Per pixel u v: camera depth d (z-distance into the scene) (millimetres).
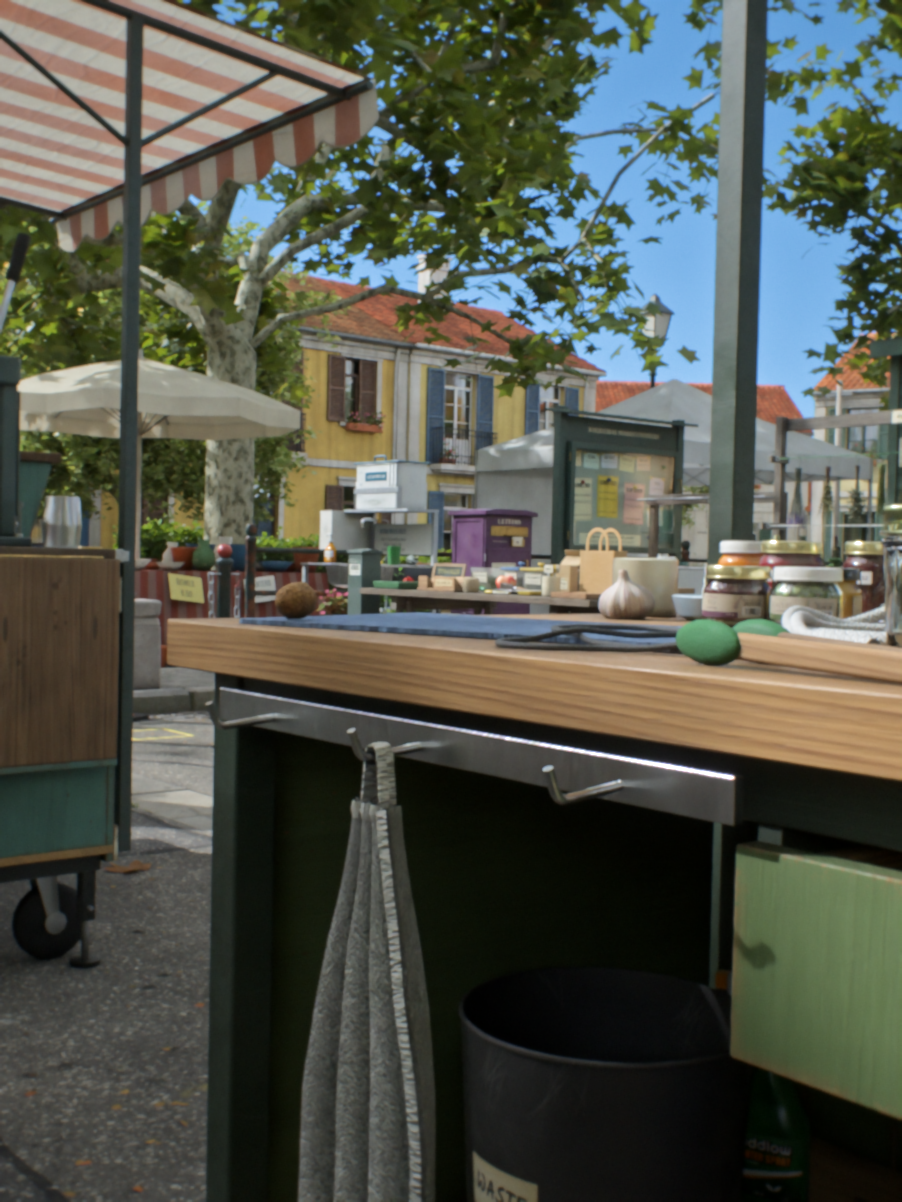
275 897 1225
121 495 3045
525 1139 1046
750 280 1657
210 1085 1182
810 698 668
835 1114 1540
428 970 1338
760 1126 1373
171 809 4929
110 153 4007
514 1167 1054
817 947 676
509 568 6706
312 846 1247
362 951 876
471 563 8942
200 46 3196
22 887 3738
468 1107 1109
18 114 3722
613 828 1493
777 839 725
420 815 1324
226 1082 1161
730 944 1594
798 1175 1363
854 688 654
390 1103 853
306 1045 1251
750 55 1642
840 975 666
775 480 7295
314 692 1066
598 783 773
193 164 3976
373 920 864
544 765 807
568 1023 1251
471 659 866
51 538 2982
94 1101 2299
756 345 1669
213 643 1118
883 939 647
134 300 3032
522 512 8984
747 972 709
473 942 1373
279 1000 1231
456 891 1356
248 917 1161
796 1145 1362
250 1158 1171
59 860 2992
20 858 2916
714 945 1677
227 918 1159
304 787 1240
